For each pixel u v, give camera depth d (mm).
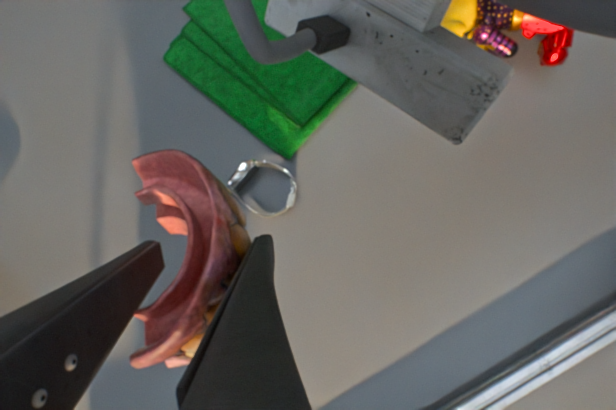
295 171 394
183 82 429
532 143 371
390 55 125
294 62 399
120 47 448
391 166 383
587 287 341
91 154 426
